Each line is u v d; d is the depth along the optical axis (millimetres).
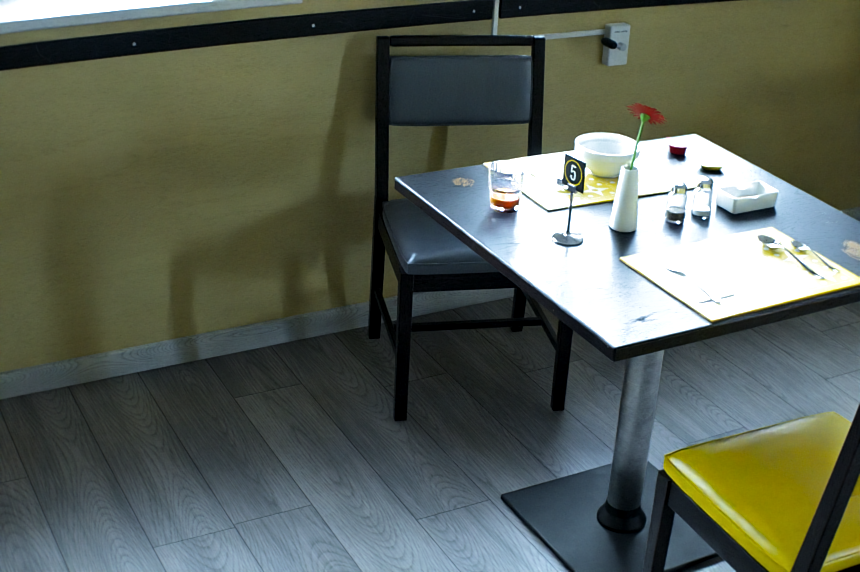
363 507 2953
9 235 3121
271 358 3541
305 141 3405
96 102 3088
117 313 3353
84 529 2818
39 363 3304
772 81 4103
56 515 2857
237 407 3308
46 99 3024
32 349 3278
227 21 3160
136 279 3339
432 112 3369
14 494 2916
